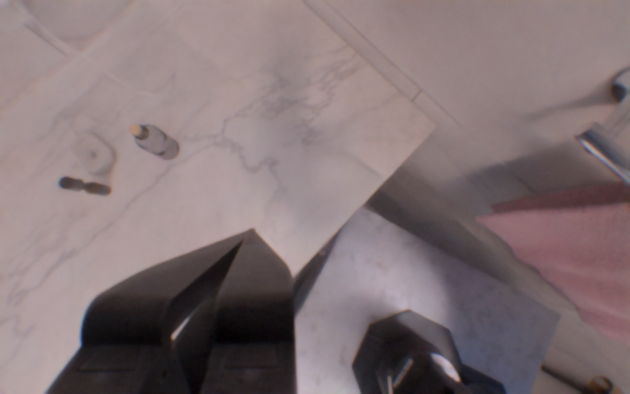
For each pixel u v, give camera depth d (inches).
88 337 2.62
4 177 18.57
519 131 15.52
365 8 17.11
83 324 2.63
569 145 13.93
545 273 17.14
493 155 18.54
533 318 22.57
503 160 18.14
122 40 18.76
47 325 17.56
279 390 2.30
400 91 20.67
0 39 14.52
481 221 17.61
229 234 18.71
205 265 3.62
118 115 19.40
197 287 3.28
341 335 21.80
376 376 21.20
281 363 2.50
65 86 18.15
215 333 2.64
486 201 23.20
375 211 53.41
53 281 17.89
